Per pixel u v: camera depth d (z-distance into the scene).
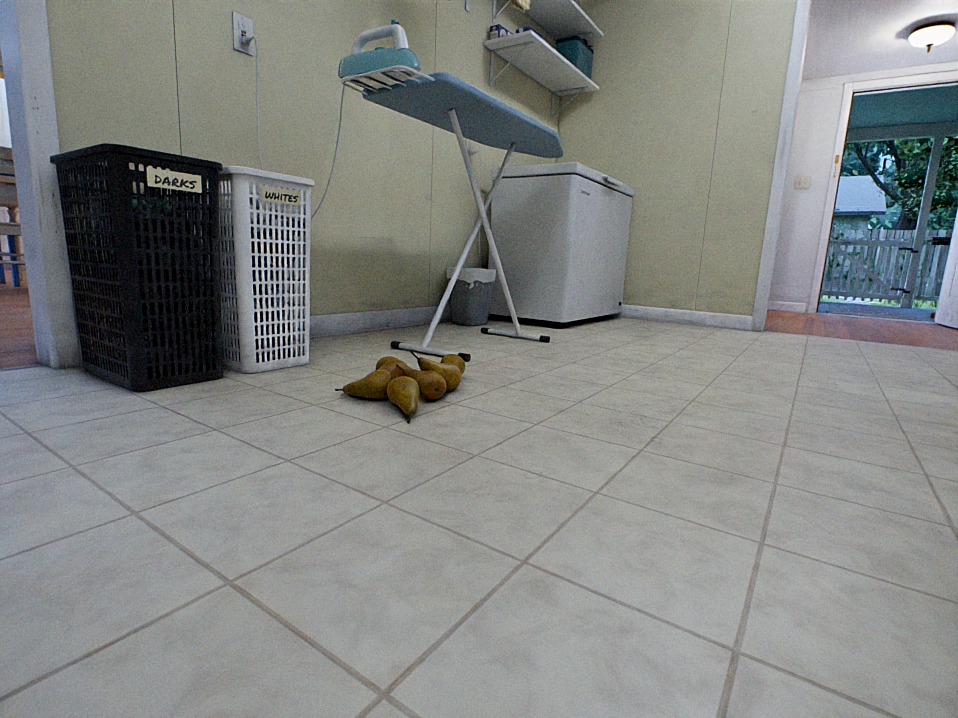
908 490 0.832
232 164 1.687
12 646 0.425
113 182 1.076
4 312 2.354
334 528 0.639
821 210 4.535
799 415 1.250
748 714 0.395
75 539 0.585
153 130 1.477
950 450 1.039
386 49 1.407
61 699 0.378
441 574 0.556
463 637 0.464
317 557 0.576
